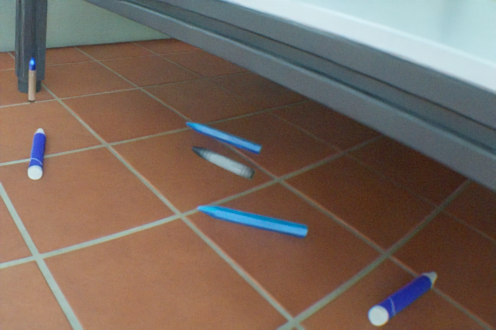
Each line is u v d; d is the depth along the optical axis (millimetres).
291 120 606
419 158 487
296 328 263
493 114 121
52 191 434
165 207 411
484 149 126
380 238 346
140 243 361
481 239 320
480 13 292
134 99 667
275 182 452
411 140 157
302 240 355
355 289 290
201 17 298
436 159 146
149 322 280
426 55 148
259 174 466
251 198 422
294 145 531
